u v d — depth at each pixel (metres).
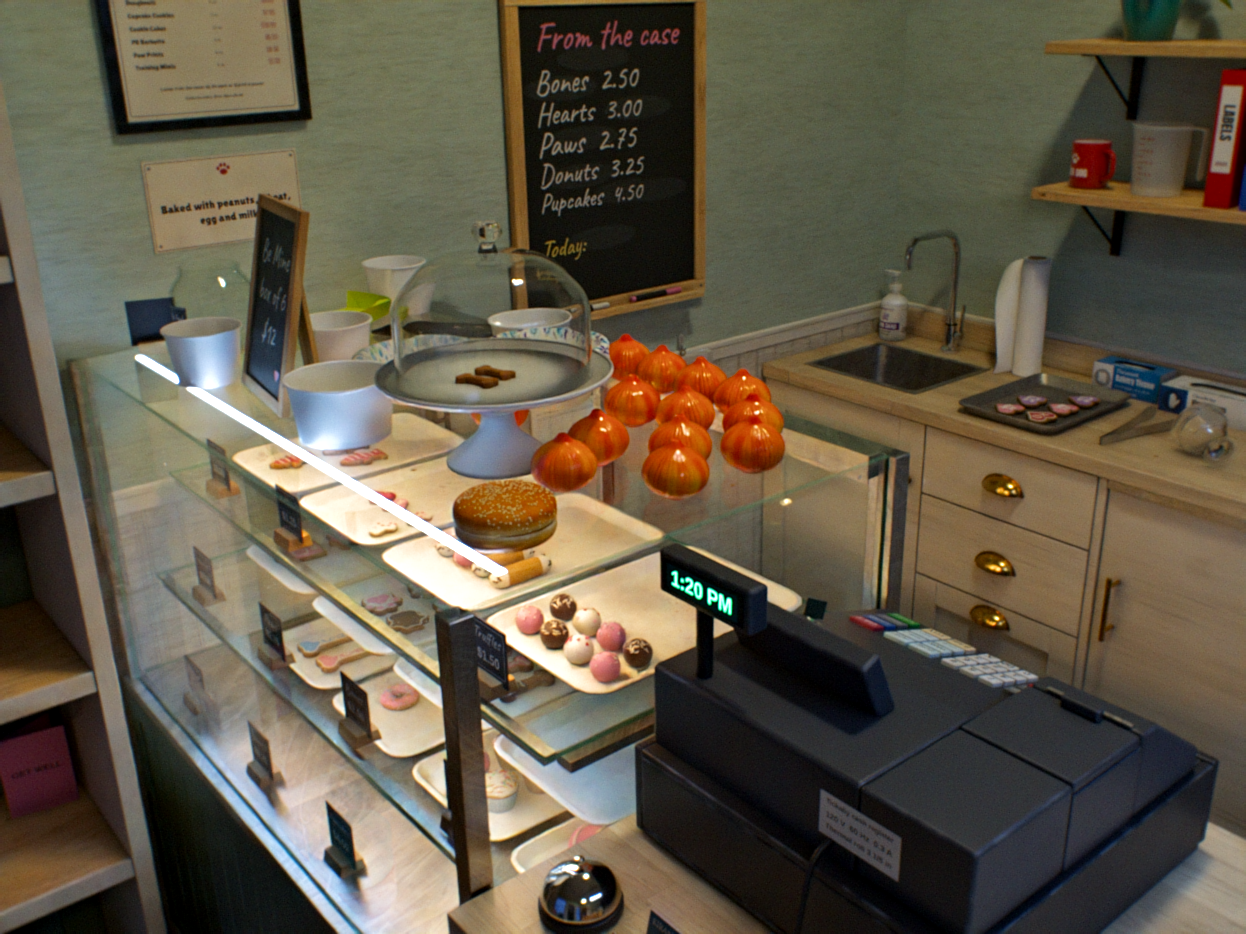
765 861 1.134
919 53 3.051
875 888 1.053
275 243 1.657
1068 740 1.093
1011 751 1.080
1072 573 2.489
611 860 1.262
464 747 1.159
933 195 3.122
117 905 2.124
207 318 1.825
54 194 1.905
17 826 1.999
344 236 2.238
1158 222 2.677
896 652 1.294
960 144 3.023
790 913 1.123
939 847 0.980
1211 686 2.320
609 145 2.543
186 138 2.011
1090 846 1.088
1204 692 2.335
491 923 1.179
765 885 1.143
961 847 0.963
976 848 0.959
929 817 0.996
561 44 2.402
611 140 2.543
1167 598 2.348
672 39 2.574
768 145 2.865
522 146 2.398
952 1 2.943
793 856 1.099
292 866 1.684
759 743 1.131
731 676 1.209
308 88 2.103
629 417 1.541
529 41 2.354
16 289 1.590
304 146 2.143
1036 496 2.512
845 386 2.840
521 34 2.338
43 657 1.840
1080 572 2.473
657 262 2.714
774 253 2.975
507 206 2.447
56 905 1.854
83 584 1.745
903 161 3.169
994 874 0.979
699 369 1.617
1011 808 1.005
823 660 1.144
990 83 2.917
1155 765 1.134
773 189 2.914
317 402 1.483
